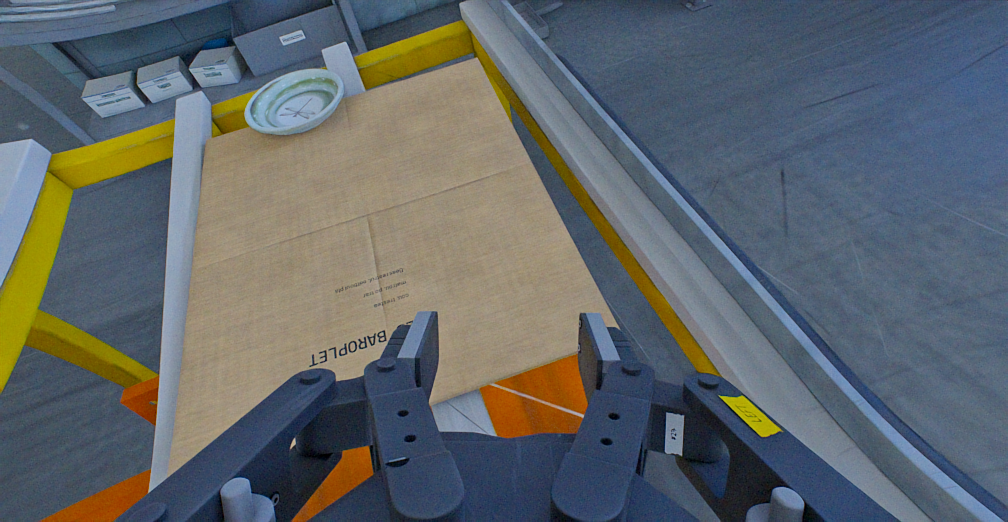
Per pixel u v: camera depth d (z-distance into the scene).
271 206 0.436
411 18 2.465
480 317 0.337
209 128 0.559
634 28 2.124
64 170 0.567
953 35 1.779
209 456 0.106
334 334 0.347
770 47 1.912
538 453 0.108
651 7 2.202
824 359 0.267
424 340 0.158
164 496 0.096
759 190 1.509
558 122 0.455
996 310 1.204
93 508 0.583
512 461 0.106
